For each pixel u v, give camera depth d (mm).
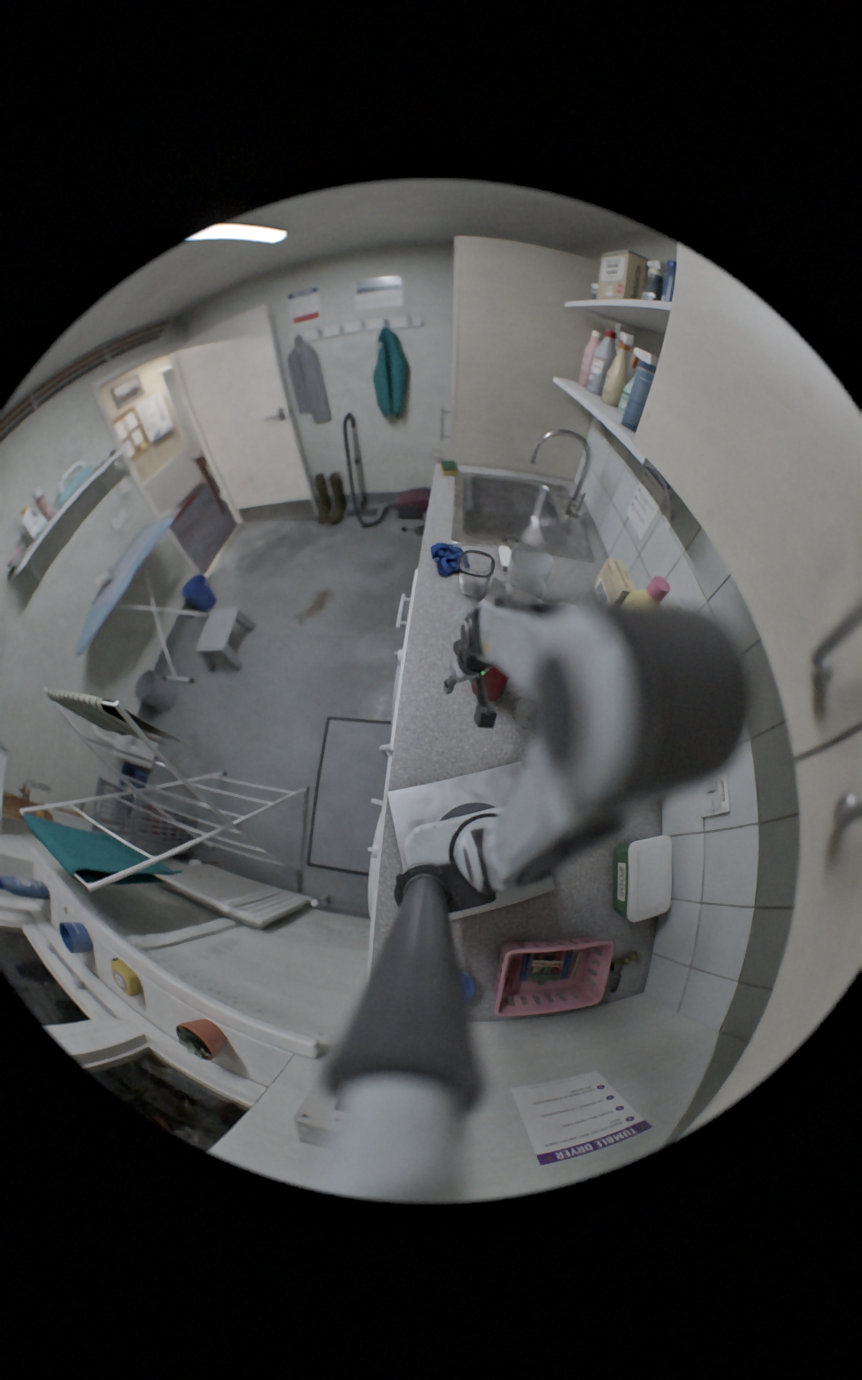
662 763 63
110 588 1062
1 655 436
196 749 1587
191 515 2738
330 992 495
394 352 1214
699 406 146
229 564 2253
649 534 689
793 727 118
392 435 1911
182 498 2732
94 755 1150
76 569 885
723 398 108
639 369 303
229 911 734
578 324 494
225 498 2241
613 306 230
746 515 146
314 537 2329
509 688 745
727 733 61
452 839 424
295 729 1651
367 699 1725
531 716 710
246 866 1326
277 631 1929
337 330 1051
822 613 87
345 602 2015
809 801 90
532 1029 368
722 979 215
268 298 664
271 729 1650
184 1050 167
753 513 136
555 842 127
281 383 1288
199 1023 213
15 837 268
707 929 326
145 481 2081
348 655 1843
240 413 1448
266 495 2216
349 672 1795
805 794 96
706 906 358
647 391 332
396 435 1910
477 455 1163
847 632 54
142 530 1281
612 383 492
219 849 1351
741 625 394
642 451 281
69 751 947
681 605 80
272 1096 115
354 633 1908
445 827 433
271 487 2142
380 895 555
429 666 770
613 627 70
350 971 633
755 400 71
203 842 1265
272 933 770
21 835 313
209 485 2239
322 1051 266
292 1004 400
